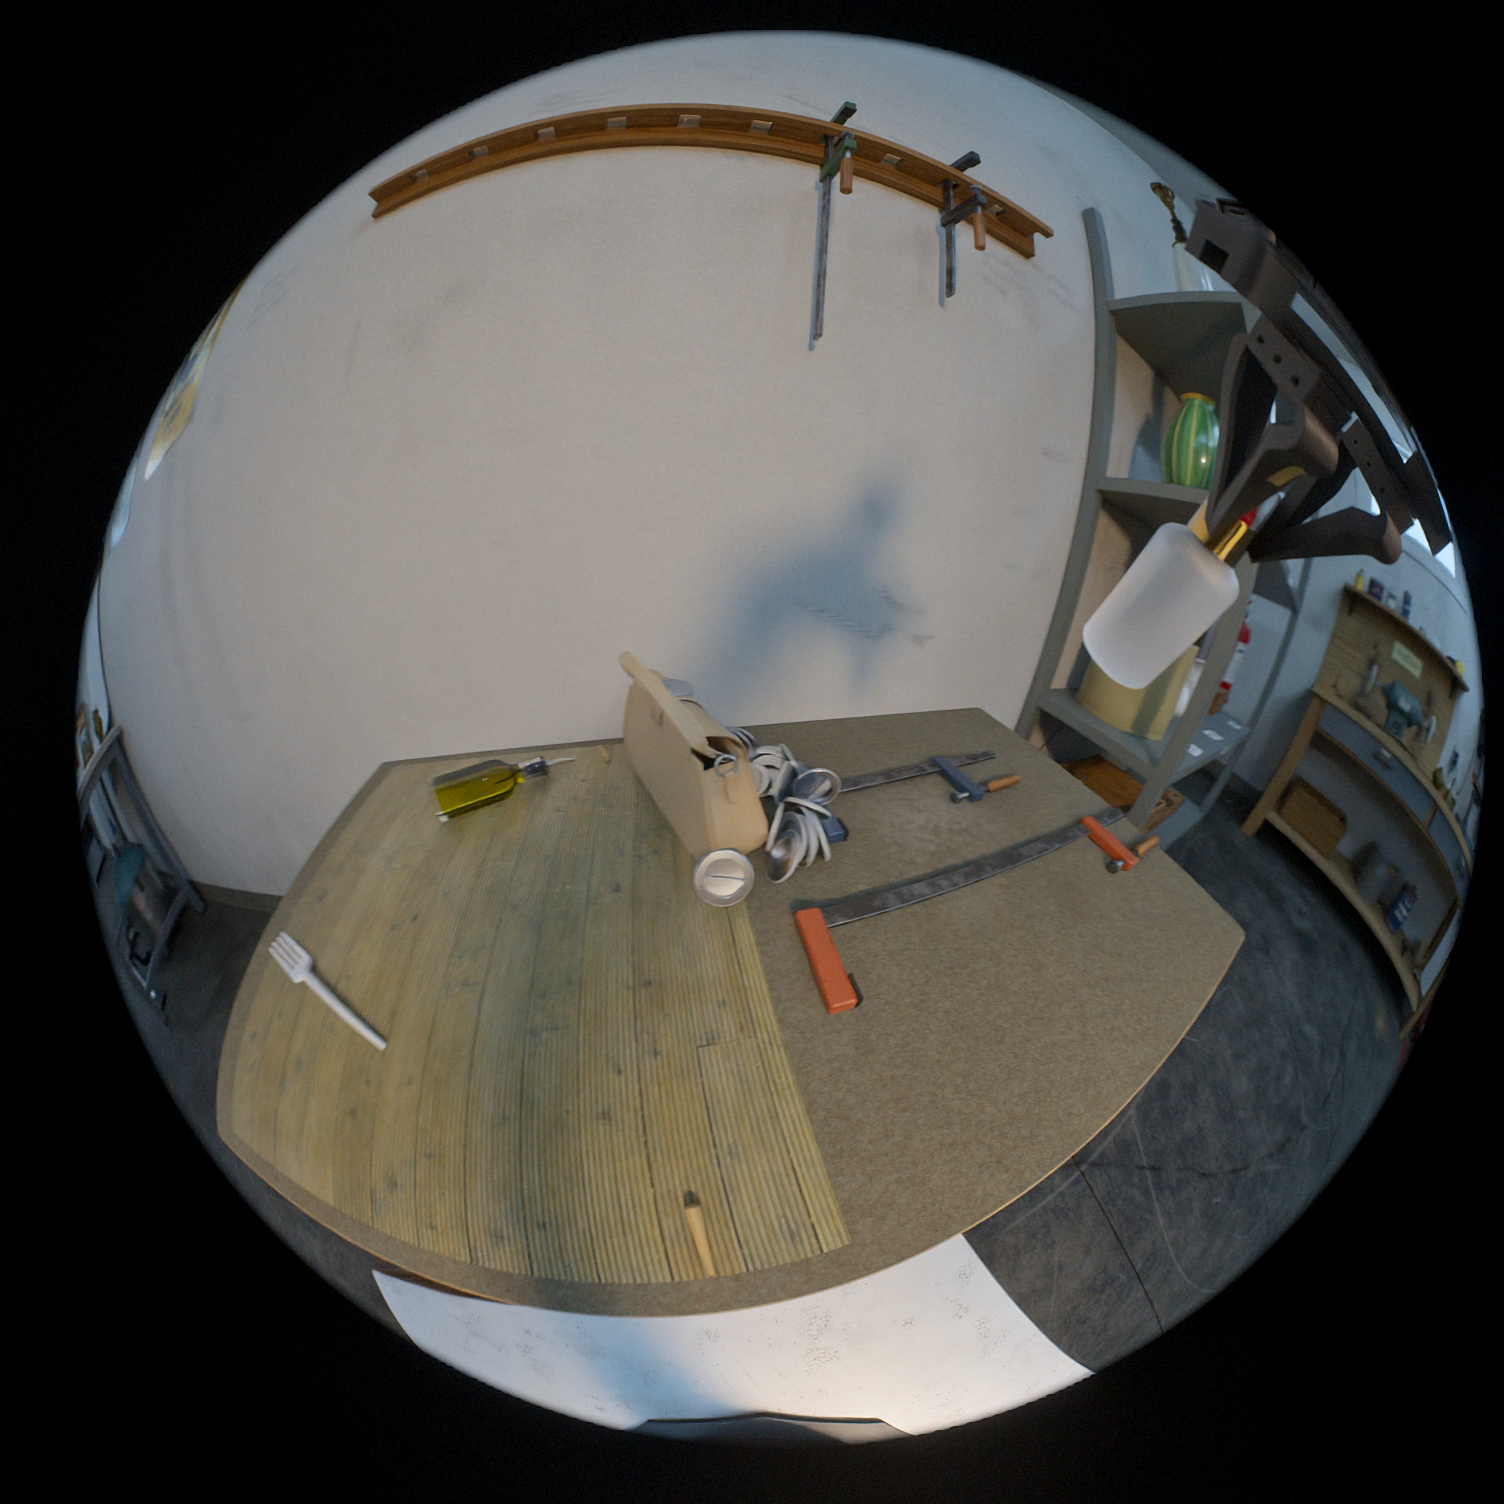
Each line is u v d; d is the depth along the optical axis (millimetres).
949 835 438
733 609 547
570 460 375
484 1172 110
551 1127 154
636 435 384
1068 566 656
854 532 531
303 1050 104
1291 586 409
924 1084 203
